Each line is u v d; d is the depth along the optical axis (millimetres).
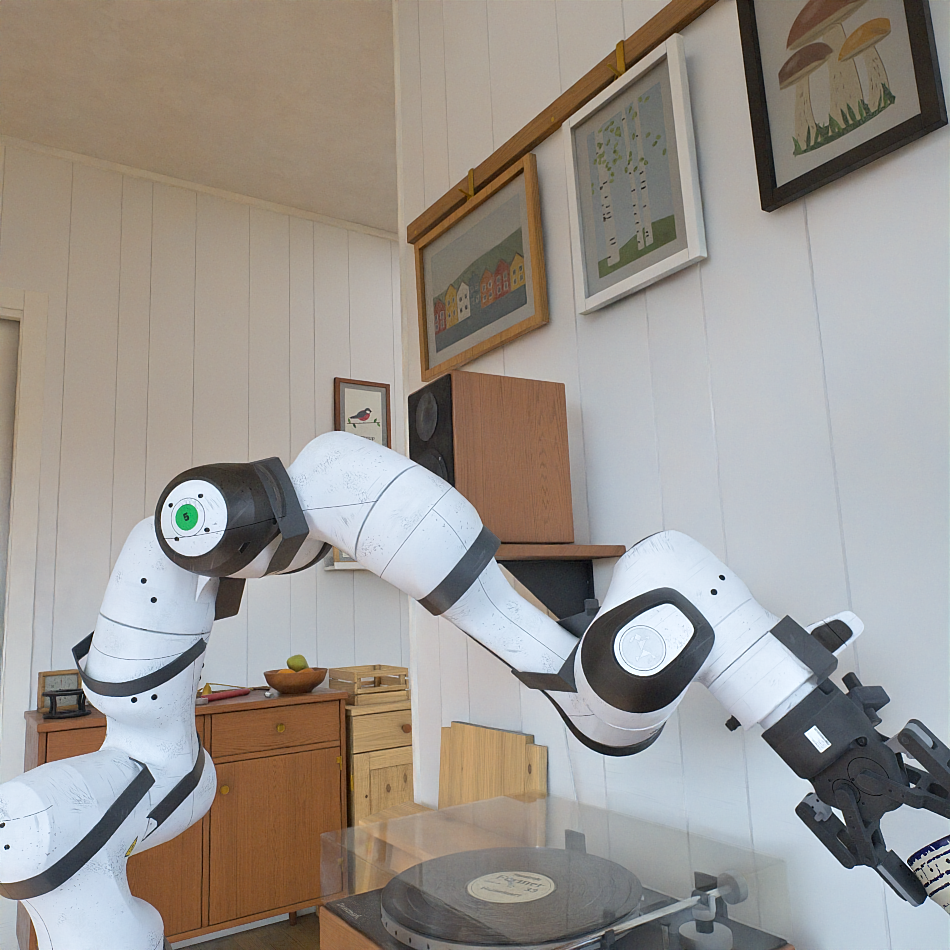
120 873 750
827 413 898
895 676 817
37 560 2467
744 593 683
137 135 2623
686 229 1048
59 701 2356
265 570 762
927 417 805
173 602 771
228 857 2275
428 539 696
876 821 627
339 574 3020
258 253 3040
